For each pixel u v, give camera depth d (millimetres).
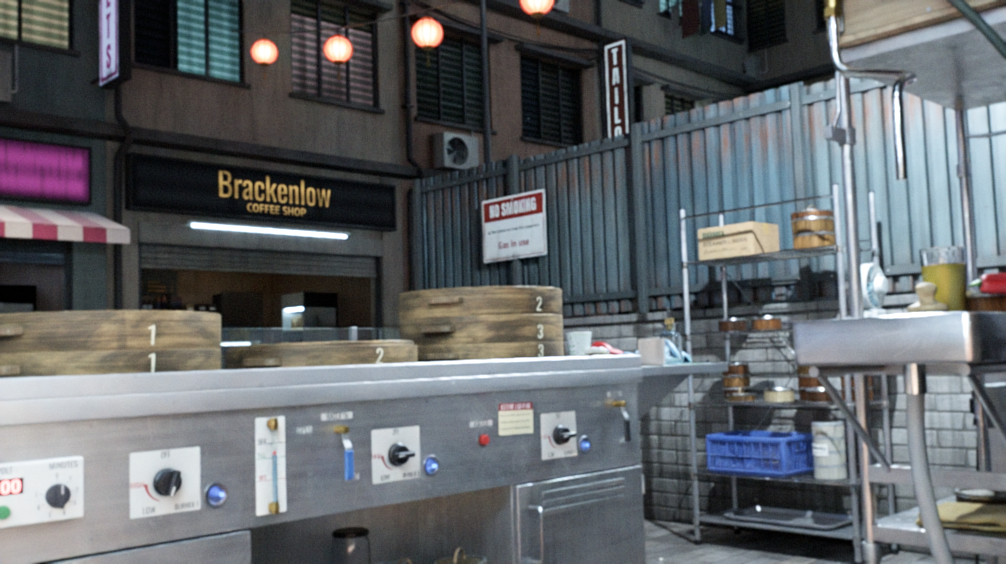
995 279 1891
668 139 5226
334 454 1966
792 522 4103
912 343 1454
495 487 2354
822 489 4409
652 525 4951
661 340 2865
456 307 2437
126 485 1668
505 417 2306
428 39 9630
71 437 1611
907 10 1722
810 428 4462
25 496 1535
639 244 5281
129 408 1670
